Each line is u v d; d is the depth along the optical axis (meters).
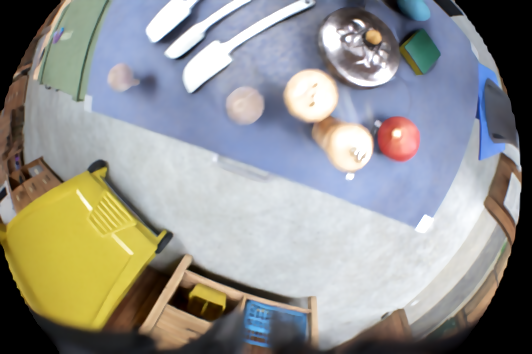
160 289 1.401
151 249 1.027
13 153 1.185
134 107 0.314
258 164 0.322
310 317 1.158
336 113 0.269
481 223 0.828
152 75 0.285
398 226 0.988
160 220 1.257
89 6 0.269
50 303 0.293
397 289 1.225
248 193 1.053
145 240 1.035
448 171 0.259
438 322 1.629
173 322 0.830
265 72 0.262
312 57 0.242
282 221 1.091
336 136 0.168
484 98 0.207
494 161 0.611
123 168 1.141
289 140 0.298
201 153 1.004
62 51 0.351
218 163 0.370
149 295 1.294
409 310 1.374
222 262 1.314
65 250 0.568
